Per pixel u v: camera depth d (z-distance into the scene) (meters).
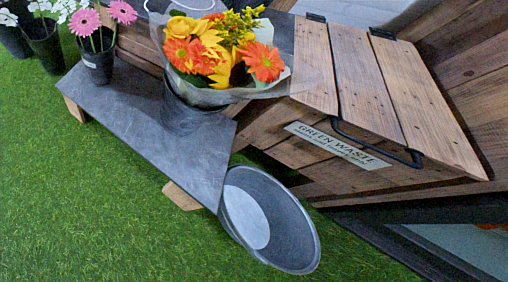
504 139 0.376
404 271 0.598
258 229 0.685
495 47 0.445
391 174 0.456
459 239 0.545
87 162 0.895
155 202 0.777
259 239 0.667
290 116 0.538
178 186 0.570
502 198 0.369
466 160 0.367
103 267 0.662
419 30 0.623
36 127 1.049
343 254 0.632
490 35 0.463
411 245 0.536
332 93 0.487
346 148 0.483
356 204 0.601
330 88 0.497
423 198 0.469
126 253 0.674
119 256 0.671
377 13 0.722
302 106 0.499
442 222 0.451
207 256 0.660
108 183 0.836
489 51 0.452
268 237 0.669
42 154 0.946
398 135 0.407
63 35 1.603
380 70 0.526
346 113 0.448
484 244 0.535
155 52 0.838
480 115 0.422
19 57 1.412
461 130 0.404
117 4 0.564
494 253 0.522
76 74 0.898
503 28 0.448
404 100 0.459
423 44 0.596
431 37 0.584
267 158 0.854
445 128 0.409
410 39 0.638
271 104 0.567
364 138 0.448
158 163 0.606
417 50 0.605
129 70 0.889
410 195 0.476
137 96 0.786
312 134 0.521
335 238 0.660
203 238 0.692
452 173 0.383
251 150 0.874
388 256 0.628
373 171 0.479
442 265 0.512
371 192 0.548
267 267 0.632
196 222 0.718
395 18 0.701
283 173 0.810
